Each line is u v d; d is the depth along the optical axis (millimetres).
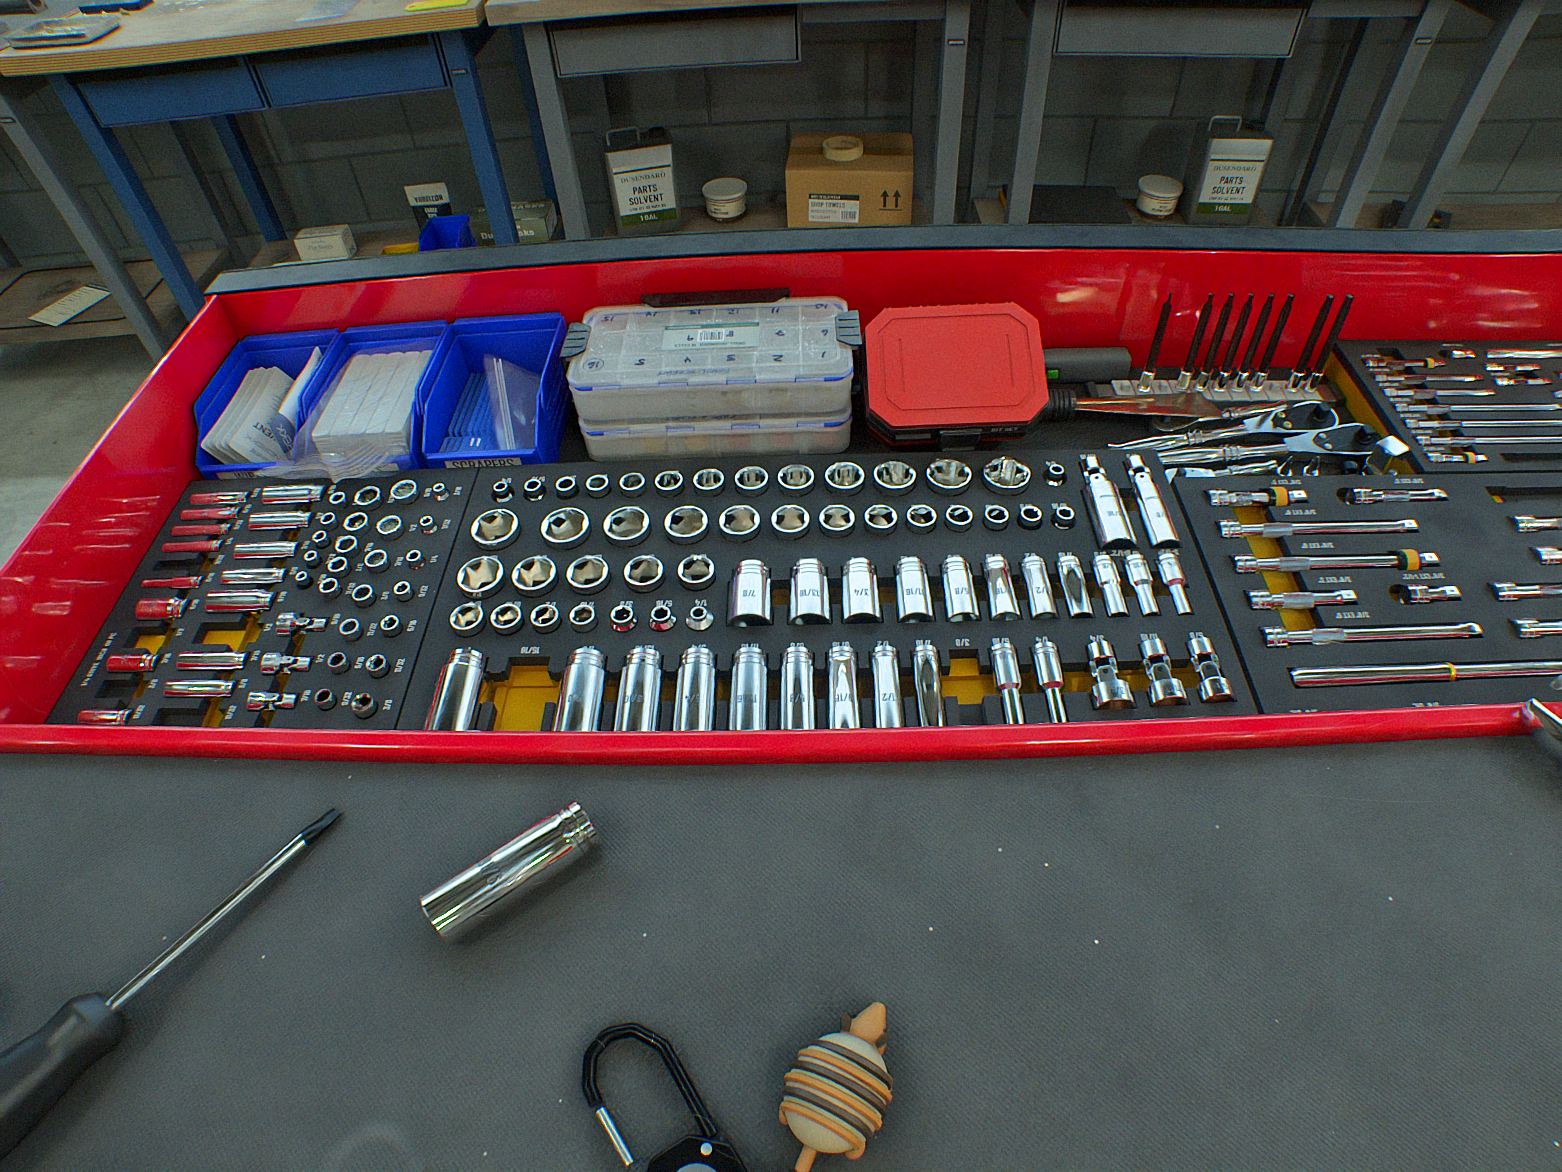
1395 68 1628
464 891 296
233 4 1733
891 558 609
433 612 598
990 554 607
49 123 2247
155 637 609
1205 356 780
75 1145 261
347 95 1707
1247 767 333
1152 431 722
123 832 336
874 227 735
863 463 673
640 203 2204
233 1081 273
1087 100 2213
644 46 1648
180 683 560
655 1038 275
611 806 338
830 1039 260
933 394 657
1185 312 746
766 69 2181
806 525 623
